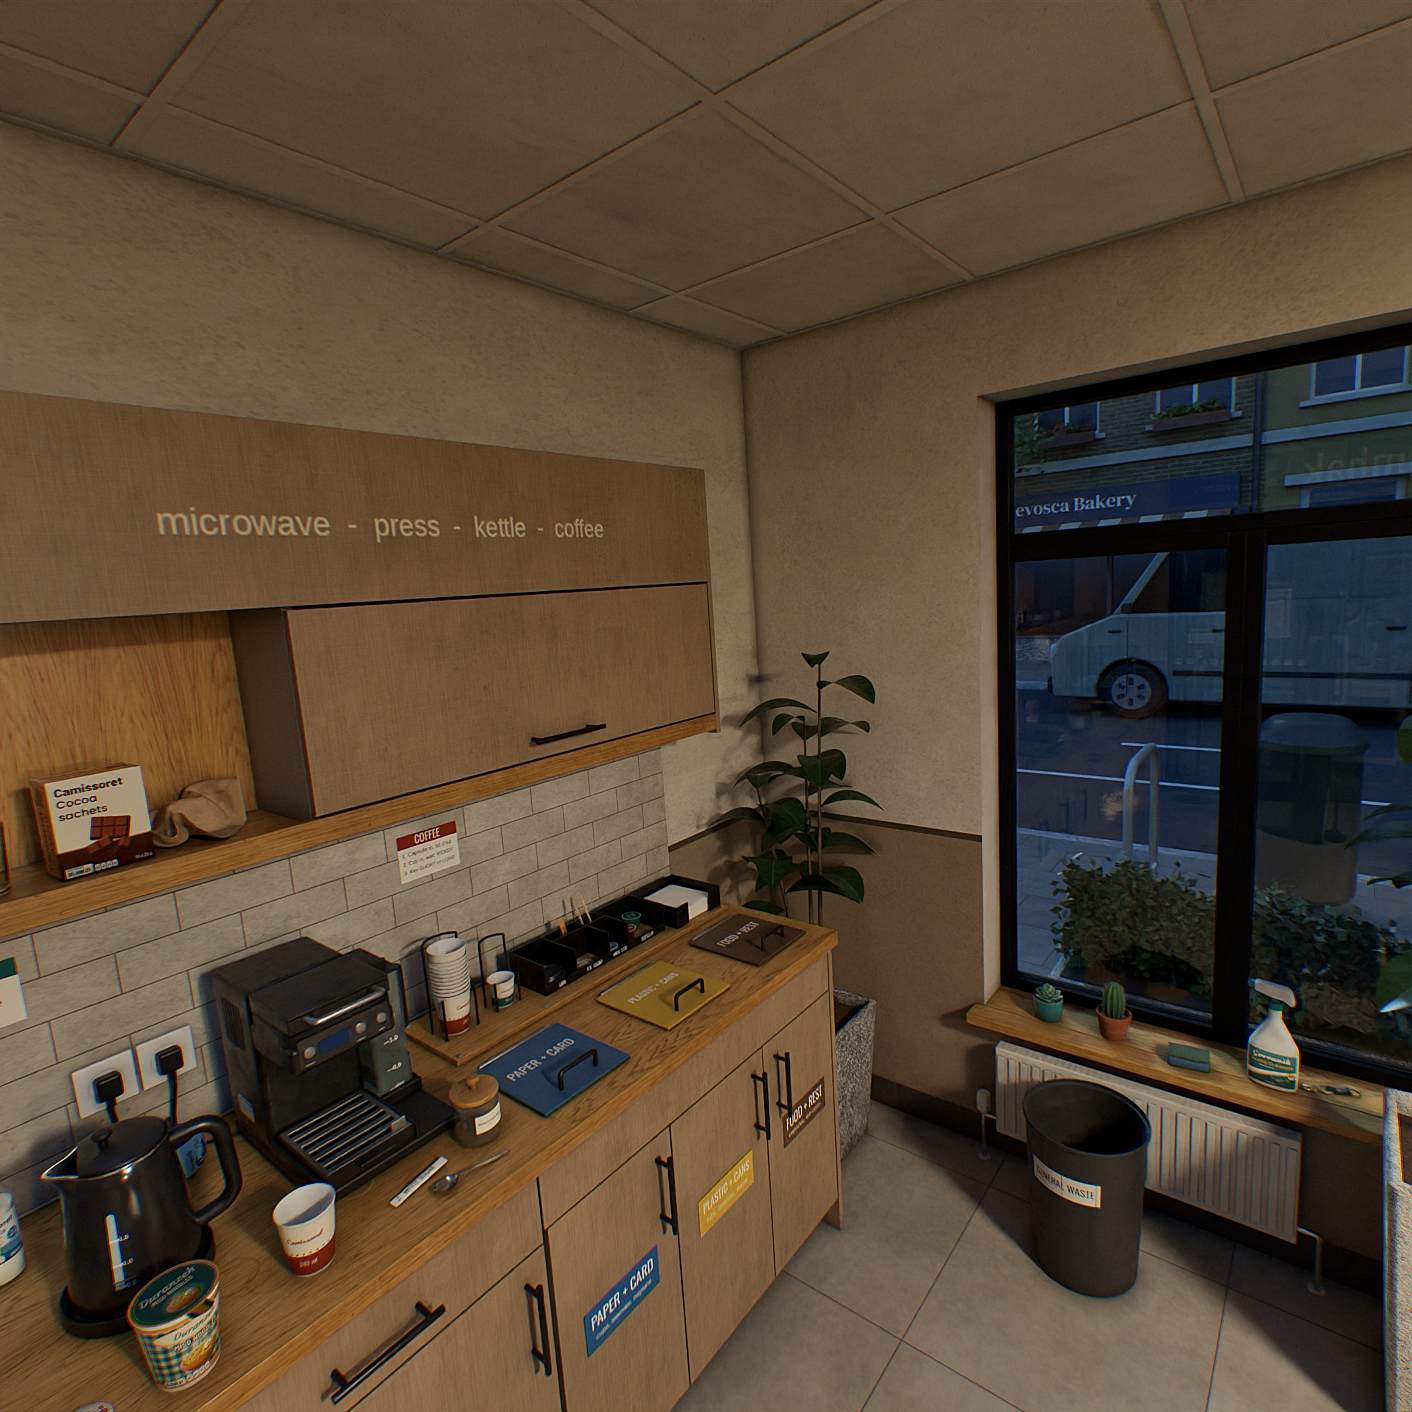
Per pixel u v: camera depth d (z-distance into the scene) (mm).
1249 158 1579
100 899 1137
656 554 2011
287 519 1313
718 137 1382
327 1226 1128
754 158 1458
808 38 1144
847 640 2572
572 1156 1429
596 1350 1499
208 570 1226
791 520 2632
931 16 1115
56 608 1084
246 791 1512
